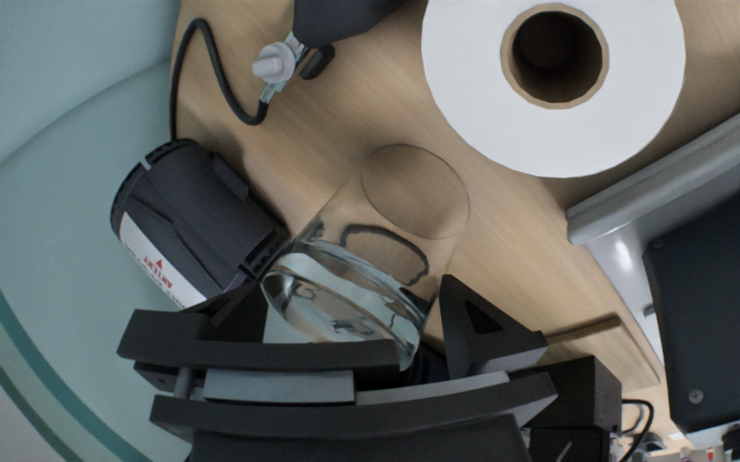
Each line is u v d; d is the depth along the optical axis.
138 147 0.253
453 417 0.055
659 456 0.657
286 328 0.346
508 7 0.057
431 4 0.061
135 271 0.216
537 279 0.202
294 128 0.171
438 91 0.077
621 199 0.121
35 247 0.100
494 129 0.080
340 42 0.127
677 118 0.107
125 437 0.125
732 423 0.053
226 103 0.170
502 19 0.059
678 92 0.057
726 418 0.055
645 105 0.062
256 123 0.149
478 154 0.152
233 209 0.179
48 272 0.112
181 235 0.147
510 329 0.107
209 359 0.051
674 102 0.059
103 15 0.125
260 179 0.214
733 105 0.090
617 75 0.060
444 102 0.078
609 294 0.193
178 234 0.146
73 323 0.127
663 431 0.411
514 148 0.082
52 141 0.131
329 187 0.198
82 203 0.170
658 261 0.119
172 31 0.274
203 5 0.116
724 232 0.096
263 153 0.193
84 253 0.162
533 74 0.096
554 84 0.087
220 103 0.171
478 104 0.076
